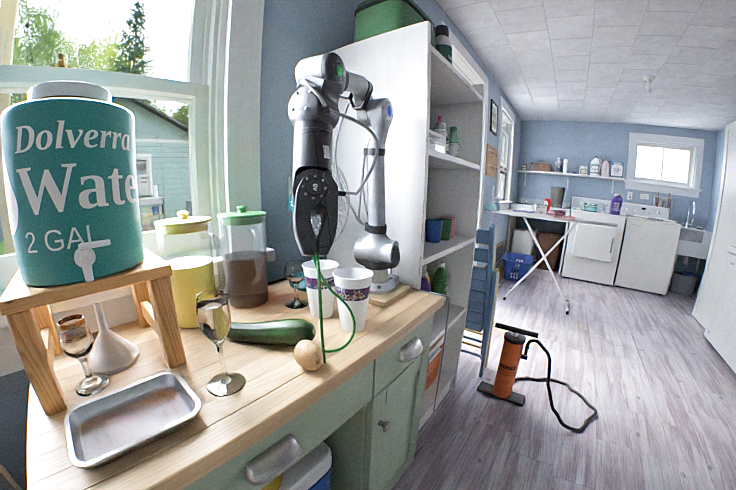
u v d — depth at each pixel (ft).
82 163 0.910
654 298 8.784
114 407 1.021
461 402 4.538
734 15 2.359
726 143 5.491
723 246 5.687
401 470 2.863
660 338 5.965
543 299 9.039
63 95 0.851
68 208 0.898
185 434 0.980
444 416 4.238
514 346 4.253
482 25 5.390
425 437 3.833
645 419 3.535
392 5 2.423
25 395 1.281
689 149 8.954
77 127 0.861
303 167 1.430
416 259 2.747
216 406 1.161
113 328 1.719
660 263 8.877
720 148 7.630
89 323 1.604
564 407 4.166
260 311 2.175
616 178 10.602
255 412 1.154
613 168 10.826
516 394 4.570
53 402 0.896
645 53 4.732
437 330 3.705
